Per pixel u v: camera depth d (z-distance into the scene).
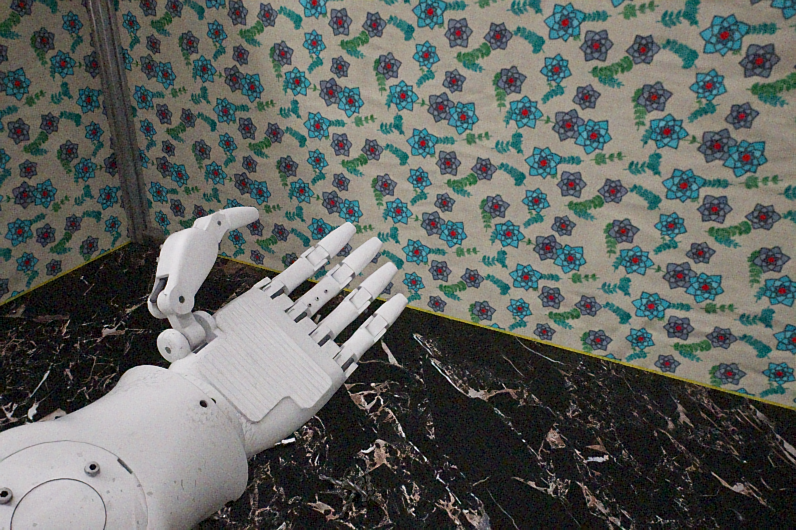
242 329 0.322
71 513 0.196
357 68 0.837
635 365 0.851
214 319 0.318
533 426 0.738
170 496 0.220
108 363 0.815
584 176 0.770
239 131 0.966
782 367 0.768
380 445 0.700
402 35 0.791
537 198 0.808
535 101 0.757
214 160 1.012
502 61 0.753
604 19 0.687
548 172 0.787
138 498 0.210
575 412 0.764
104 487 0.206
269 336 0.329
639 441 0.722
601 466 0.684
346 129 0.884
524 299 0.880
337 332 0.375
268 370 0.314
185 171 1.050
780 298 0.734
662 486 0.661
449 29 0.763
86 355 0.828
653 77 0.691
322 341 0.361
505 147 0.797
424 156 0.851
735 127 0.678
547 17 0.711
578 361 0.860
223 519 0.601
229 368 0.302
